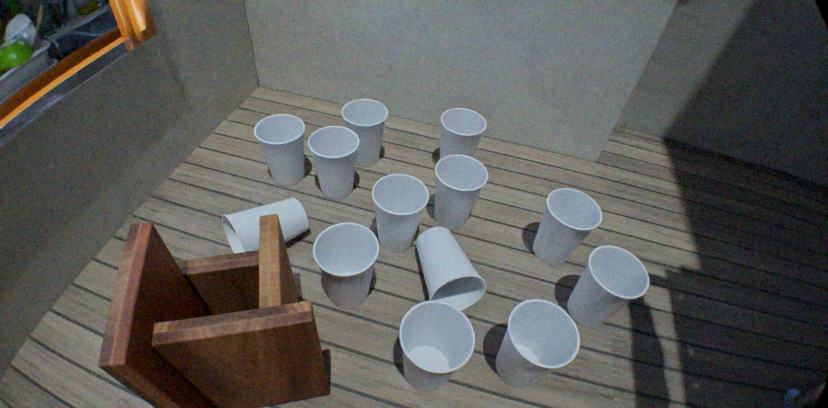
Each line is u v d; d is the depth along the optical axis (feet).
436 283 1.762
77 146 1.698
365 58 2.713
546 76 2.451
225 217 1.945
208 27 2.372
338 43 2.686
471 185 2.227
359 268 1.955
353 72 2.818
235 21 2.616
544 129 2.719
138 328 0.942
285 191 2.367
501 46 2.398
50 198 1.615
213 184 2.364
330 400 1.585
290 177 2.348
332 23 2.592
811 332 1.899
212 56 2.490
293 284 1.732
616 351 1.810
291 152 2.201
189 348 1.046
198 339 1.021
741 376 1.731
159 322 1.076
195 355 1.083
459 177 2.245
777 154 2.845
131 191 2.108
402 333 1.463
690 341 1.859
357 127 2.298
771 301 2.046
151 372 0.970
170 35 2.087
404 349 1.388
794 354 1.807
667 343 1.848
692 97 2.784
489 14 2.282
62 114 1.578
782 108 2.591
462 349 1.537
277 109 2.936
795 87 2.449
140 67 1.947
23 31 4.022
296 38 2.743
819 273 2.208
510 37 2.344
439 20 2.390
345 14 2.523
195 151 2.556
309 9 2.562
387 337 1.791
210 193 2.312
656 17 2.017
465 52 2.489
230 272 1.394
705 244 2.318
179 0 2.071
